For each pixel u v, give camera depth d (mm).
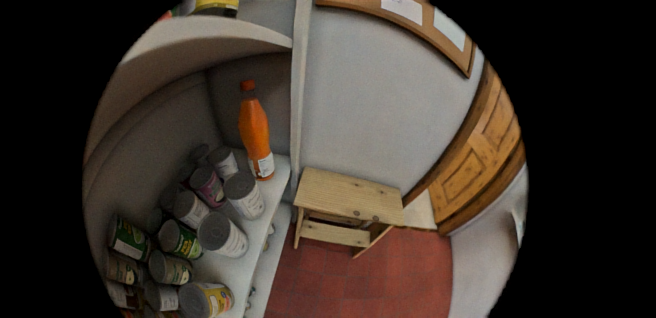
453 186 684
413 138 282
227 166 308
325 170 486
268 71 235
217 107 334
